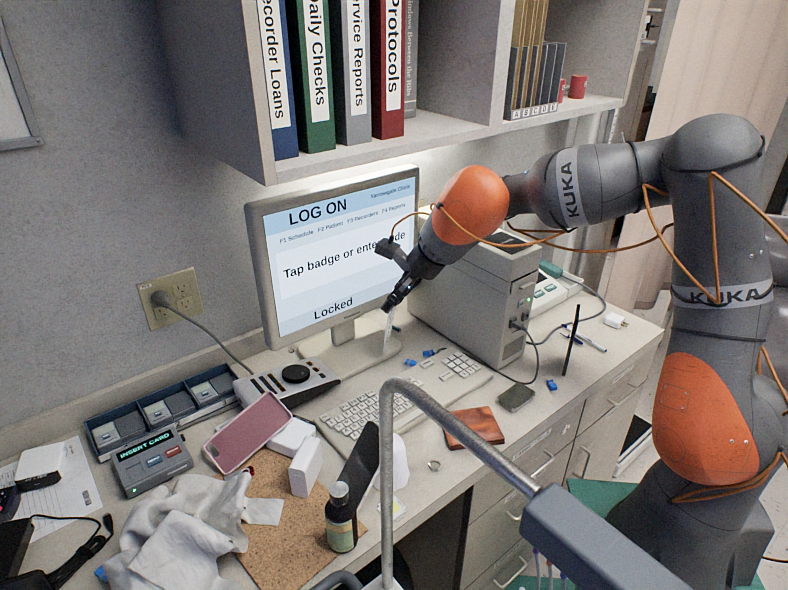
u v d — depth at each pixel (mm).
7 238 826
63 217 866
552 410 1077
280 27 671
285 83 707
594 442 1362
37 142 791
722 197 673
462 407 1083
